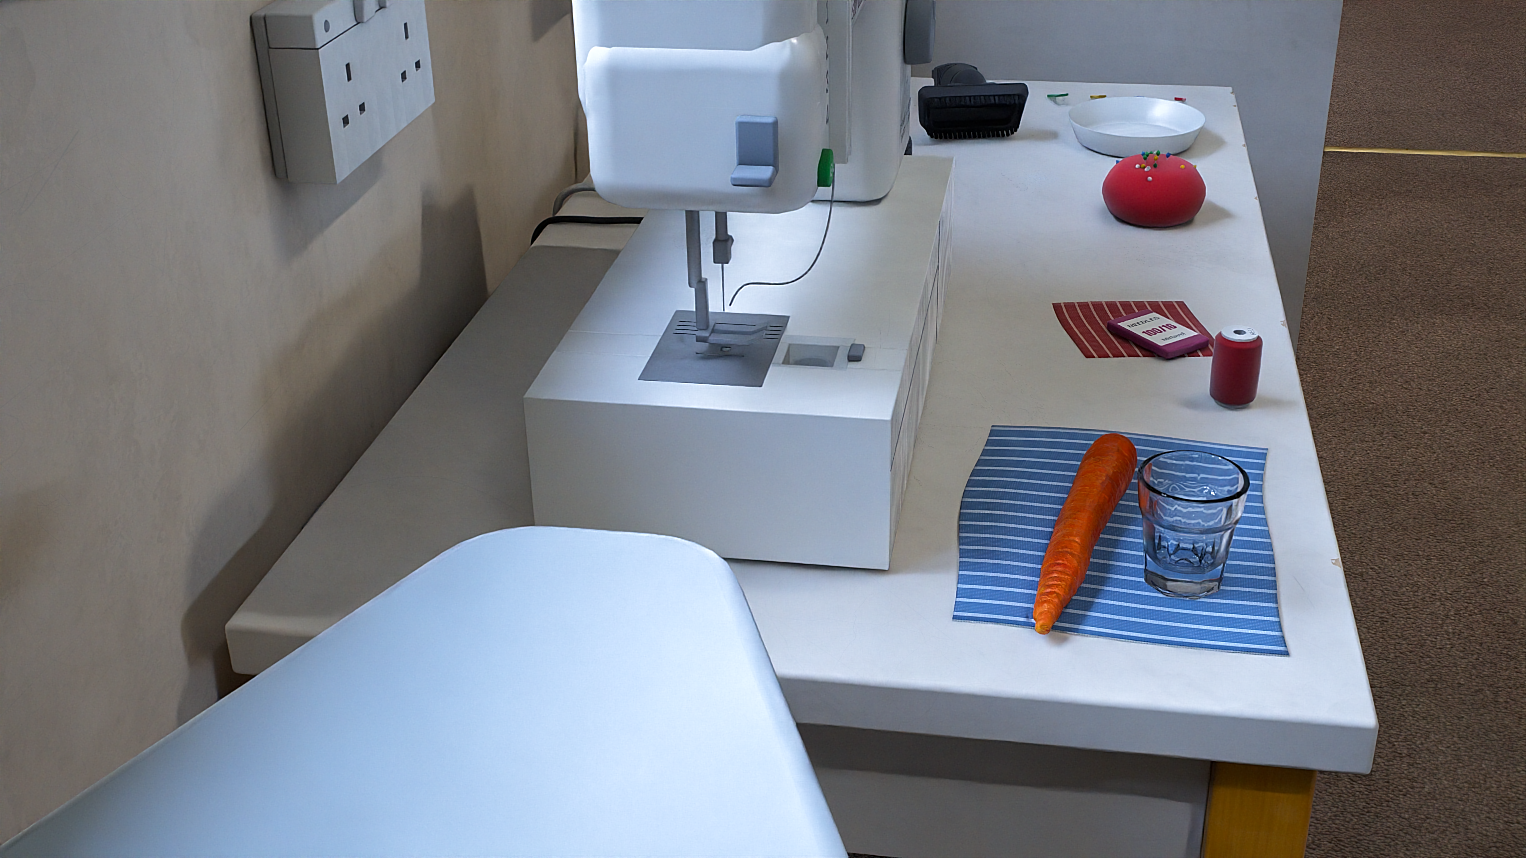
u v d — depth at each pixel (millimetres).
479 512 892
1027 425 968
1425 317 2937
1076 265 1179
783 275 947
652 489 829
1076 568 799
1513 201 3432
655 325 890
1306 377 2737
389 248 1038
